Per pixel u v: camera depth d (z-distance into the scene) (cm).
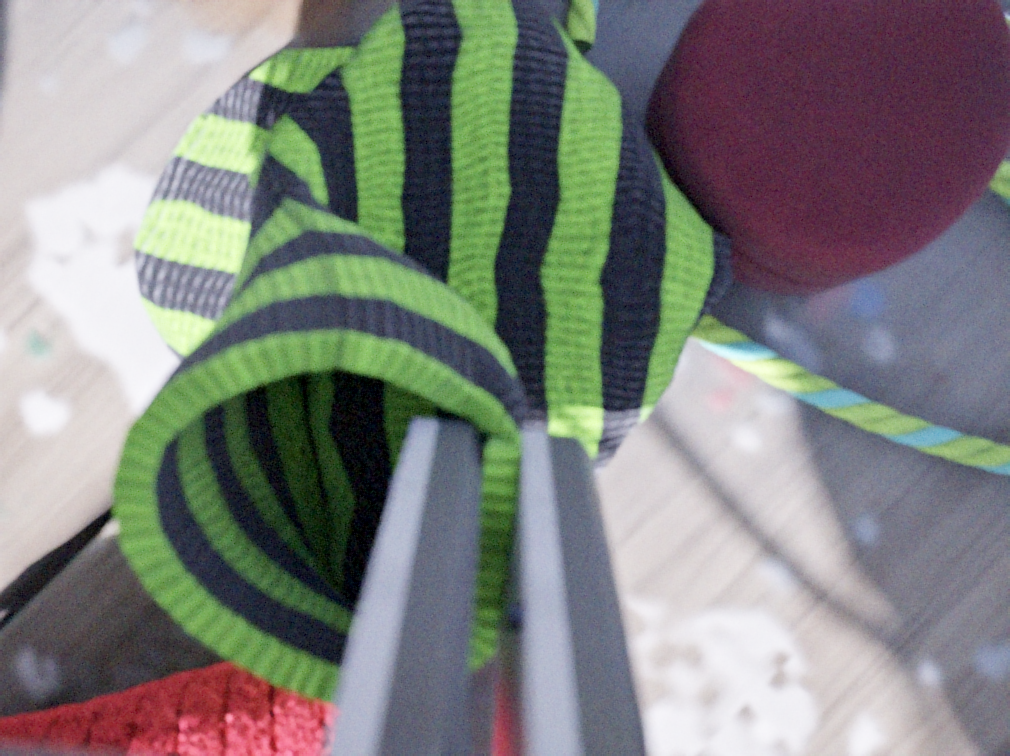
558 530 7.8
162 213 14.8
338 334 8.6
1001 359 15.7
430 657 6.0
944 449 15.0
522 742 5.9
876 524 15.7
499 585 9.5
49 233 15.7
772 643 15.6
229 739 12.2
